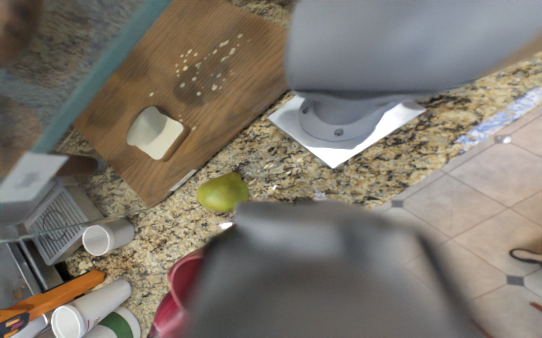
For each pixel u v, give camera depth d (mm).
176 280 139
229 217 228
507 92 154
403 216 919
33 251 308
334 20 66
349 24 65
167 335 153
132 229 272
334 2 63
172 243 253
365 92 121
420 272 885
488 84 158
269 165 215
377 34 64
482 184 832
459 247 845
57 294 234
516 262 783
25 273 283
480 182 835
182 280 144
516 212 792
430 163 167
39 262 301
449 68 71
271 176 214
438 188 882
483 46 61
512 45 59
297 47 78
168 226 257
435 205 881
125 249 280
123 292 258
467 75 73
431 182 891
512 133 811
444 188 874
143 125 239
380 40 65
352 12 62
